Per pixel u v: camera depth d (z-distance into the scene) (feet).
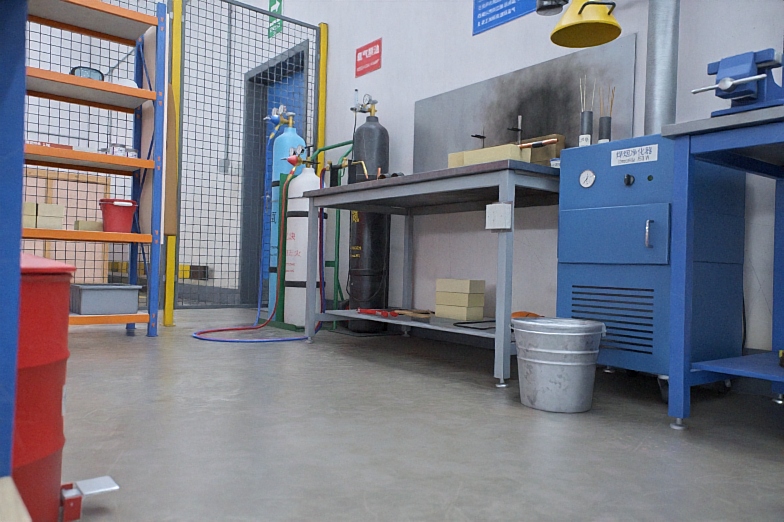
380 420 5.362
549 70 9.606
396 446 4.606
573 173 7.175
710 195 6.604
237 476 3.881
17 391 2.756
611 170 6.786
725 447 4.909
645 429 5.366
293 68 17.323
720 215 6.748
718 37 7.654
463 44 11.209
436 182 8.051
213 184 20.535
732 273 6.935
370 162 11.966
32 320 2.809
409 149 12.352
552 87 9.549
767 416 6.064
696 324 6.442
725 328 6.840
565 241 7.169
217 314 15.640
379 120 13.194
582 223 6.995
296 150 12.625
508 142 10.221
